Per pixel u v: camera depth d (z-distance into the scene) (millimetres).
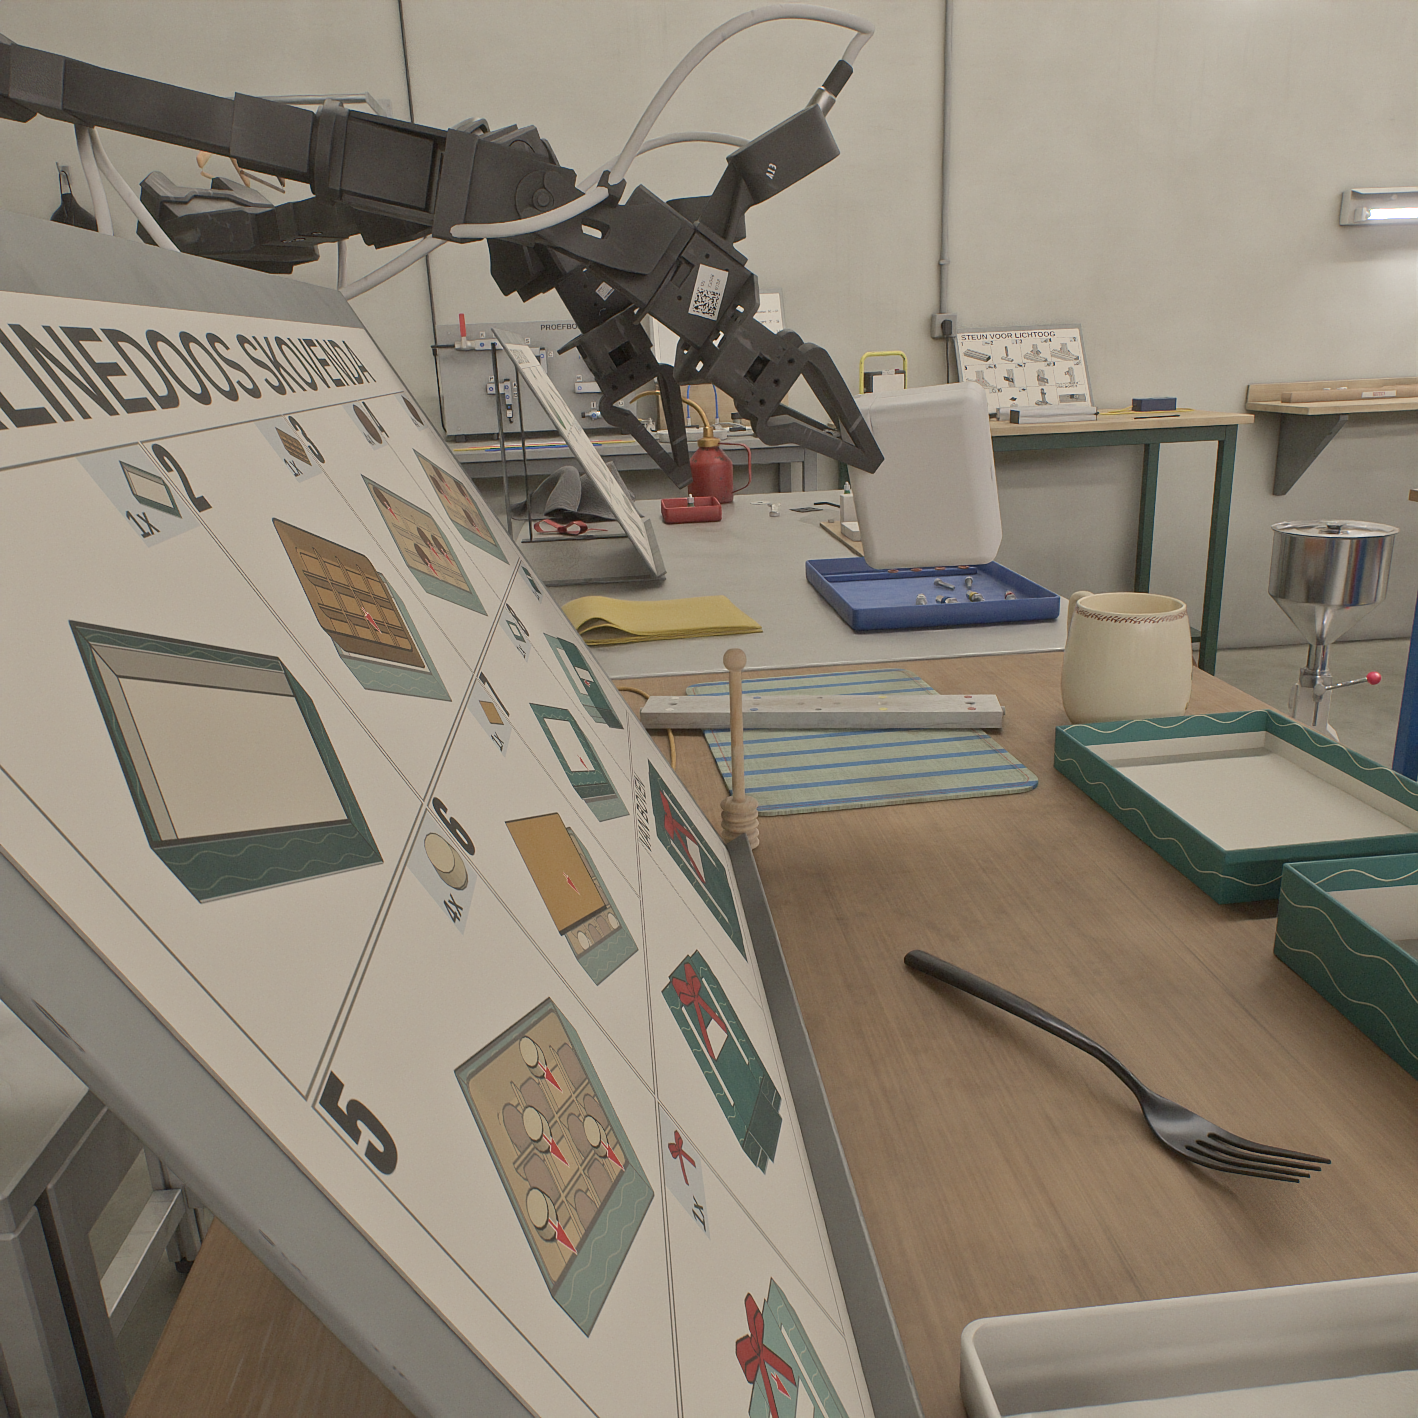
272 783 184
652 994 311
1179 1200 357
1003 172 3774
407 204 547
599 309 704
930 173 3755
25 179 3531
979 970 492
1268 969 483
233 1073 134
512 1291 162
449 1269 151
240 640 204
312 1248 130
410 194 545
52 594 157
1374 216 3839
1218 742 727
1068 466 4082
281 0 3451
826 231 3779
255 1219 124
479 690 330
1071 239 3855
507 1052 206
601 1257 193
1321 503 4205
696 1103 291
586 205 531
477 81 3561
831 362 572
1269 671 4038
